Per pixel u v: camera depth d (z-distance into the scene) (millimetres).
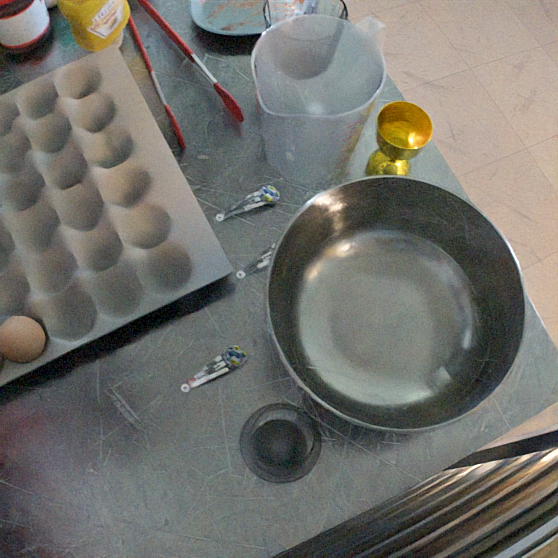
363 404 555
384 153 577
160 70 677
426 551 589
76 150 605
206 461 543
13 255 552
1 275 565
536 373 580
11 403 551
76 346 540
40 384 559
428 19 1860
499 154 1703
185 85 671
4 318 546
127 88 630
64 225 576
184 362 572
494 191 1663
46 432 544
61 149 610
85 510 523
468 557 483
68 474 533
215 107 662
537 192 1669
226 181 633
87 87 659
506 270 537
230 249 609
